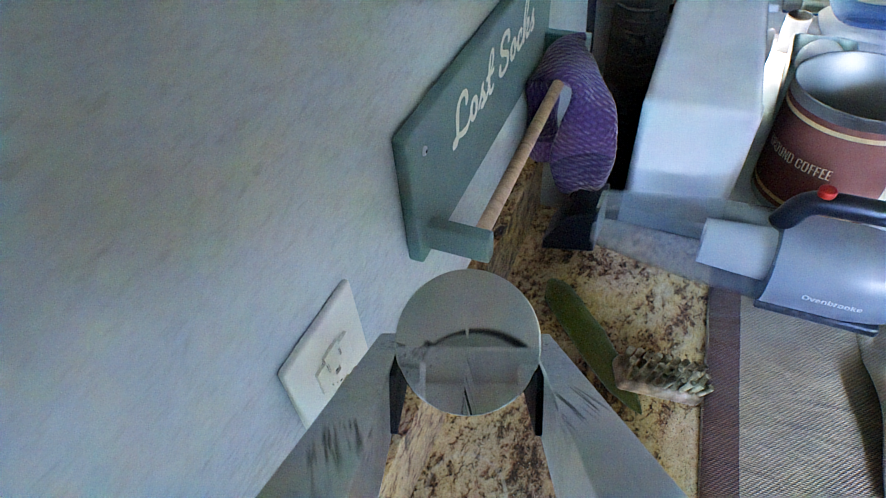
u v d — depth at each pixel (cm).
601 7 100.2
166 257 20.4
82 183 16.7
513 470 53.5
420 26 35.0
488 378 15.2
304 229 28.4
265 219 25.3
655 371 53.6
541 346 16.8
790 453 52.7
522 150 46.6
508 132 61.2
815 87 73.1
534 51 57.4
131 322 19.7
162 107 18.7
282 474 10.0
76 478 19.1
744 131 62.6
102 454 19.9
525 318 15.2
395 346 15.4
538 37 57.5
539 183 74.6
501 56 47.3
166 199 19.8
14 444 16.7
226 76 21.0
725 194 69.1
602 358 57.8
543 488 52.2
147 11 17.3
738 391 57.3
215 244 22.6
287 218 26.8
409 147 34.6
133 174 18.3
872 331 59.5
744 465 52.2
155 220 19.5
